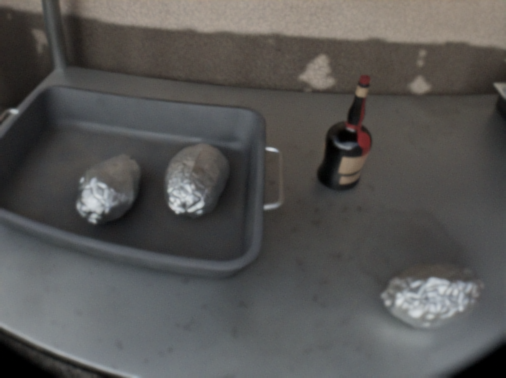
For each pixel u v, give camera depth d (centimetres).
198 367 20.9
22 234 31.9
